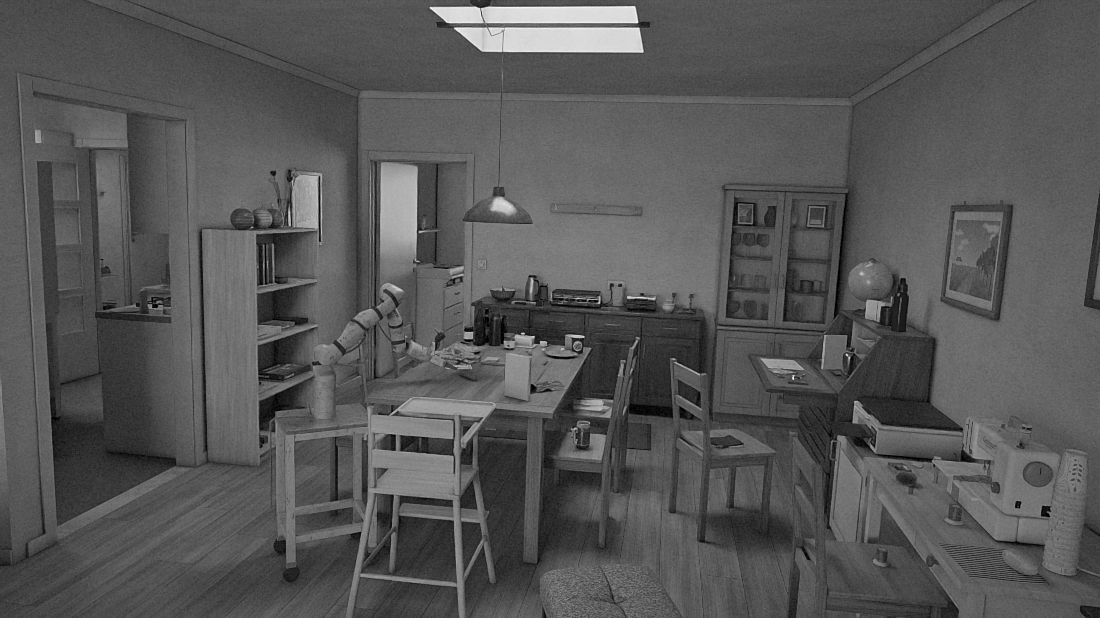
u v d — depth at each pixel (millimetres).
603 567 2491
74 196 6253
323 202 5903
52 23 3271
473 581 3246
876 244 4895
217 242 4364
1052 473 2104
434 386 3673
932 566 2160
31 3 3160
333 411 3290
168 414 4557
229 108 4595
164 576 3186
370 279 6636
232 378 4463
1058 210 2608
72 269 6525
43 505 3369
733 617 3039
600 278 6268
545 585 2432
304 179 5553
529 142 6219
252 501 3999
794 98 5793
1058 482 1972
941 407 3586
